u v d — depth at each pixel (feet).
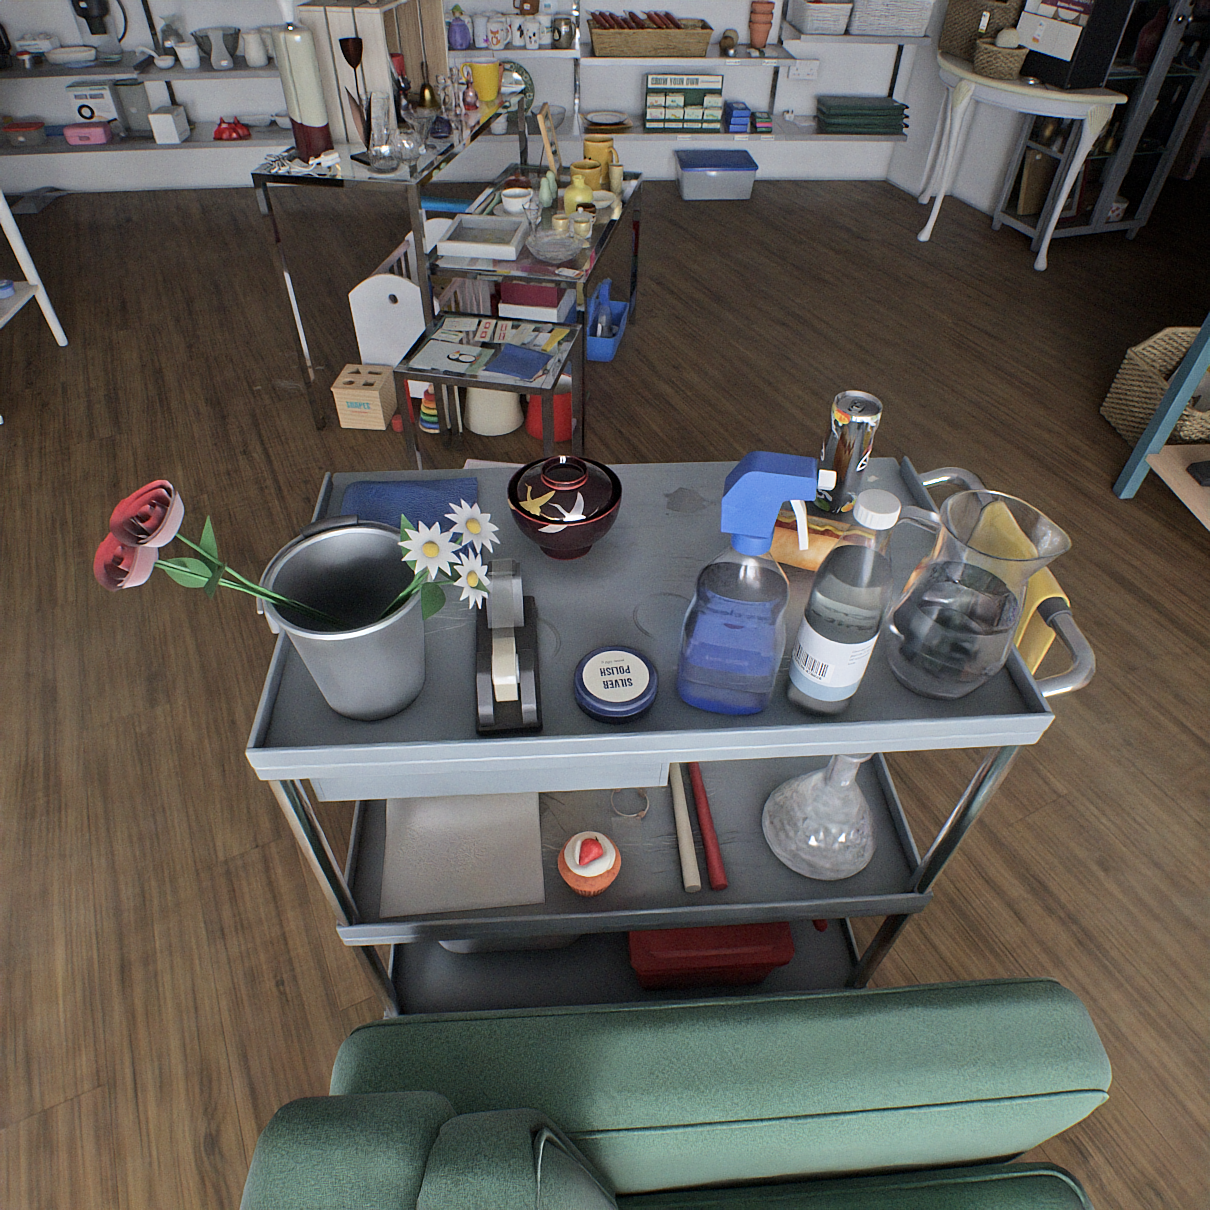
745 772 3.684
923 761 5.682
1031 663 2.947
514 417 8.515
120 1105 4.113
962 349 9.966
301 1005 4.489
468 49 11.796
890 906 3.222
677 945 3.692
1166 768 5.648
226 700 6.000
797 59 13.037
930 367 9.632
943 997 2.692
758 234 12.513
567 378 8.488
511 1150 1.694
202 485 7.852
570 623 2.703
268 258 11.716
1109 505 7.782
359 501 3.079
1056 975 4.635
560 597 2.789
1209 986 4.583
